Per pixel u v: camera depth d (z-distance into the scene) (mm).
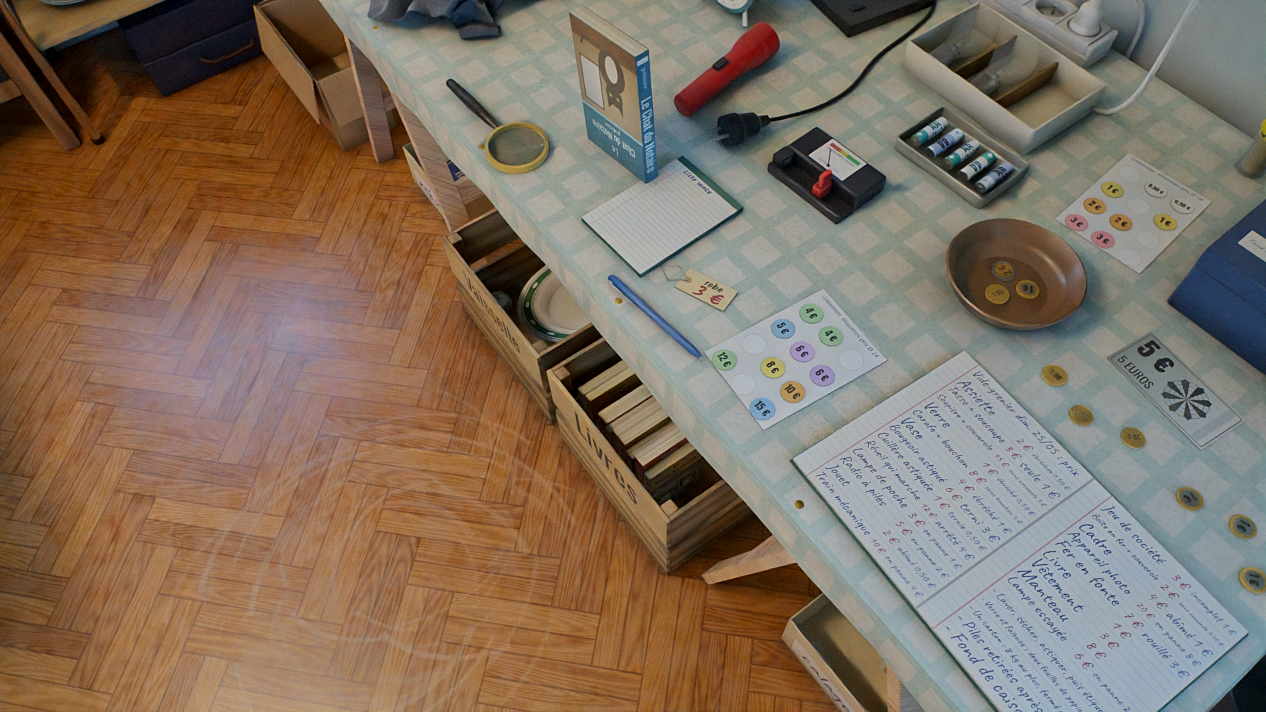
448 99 1093
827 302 909
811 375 862
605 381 1521
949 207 975
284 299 1869
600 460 1484
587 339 1541
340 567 1549
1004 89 1070
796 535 789
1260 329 825
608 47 888
